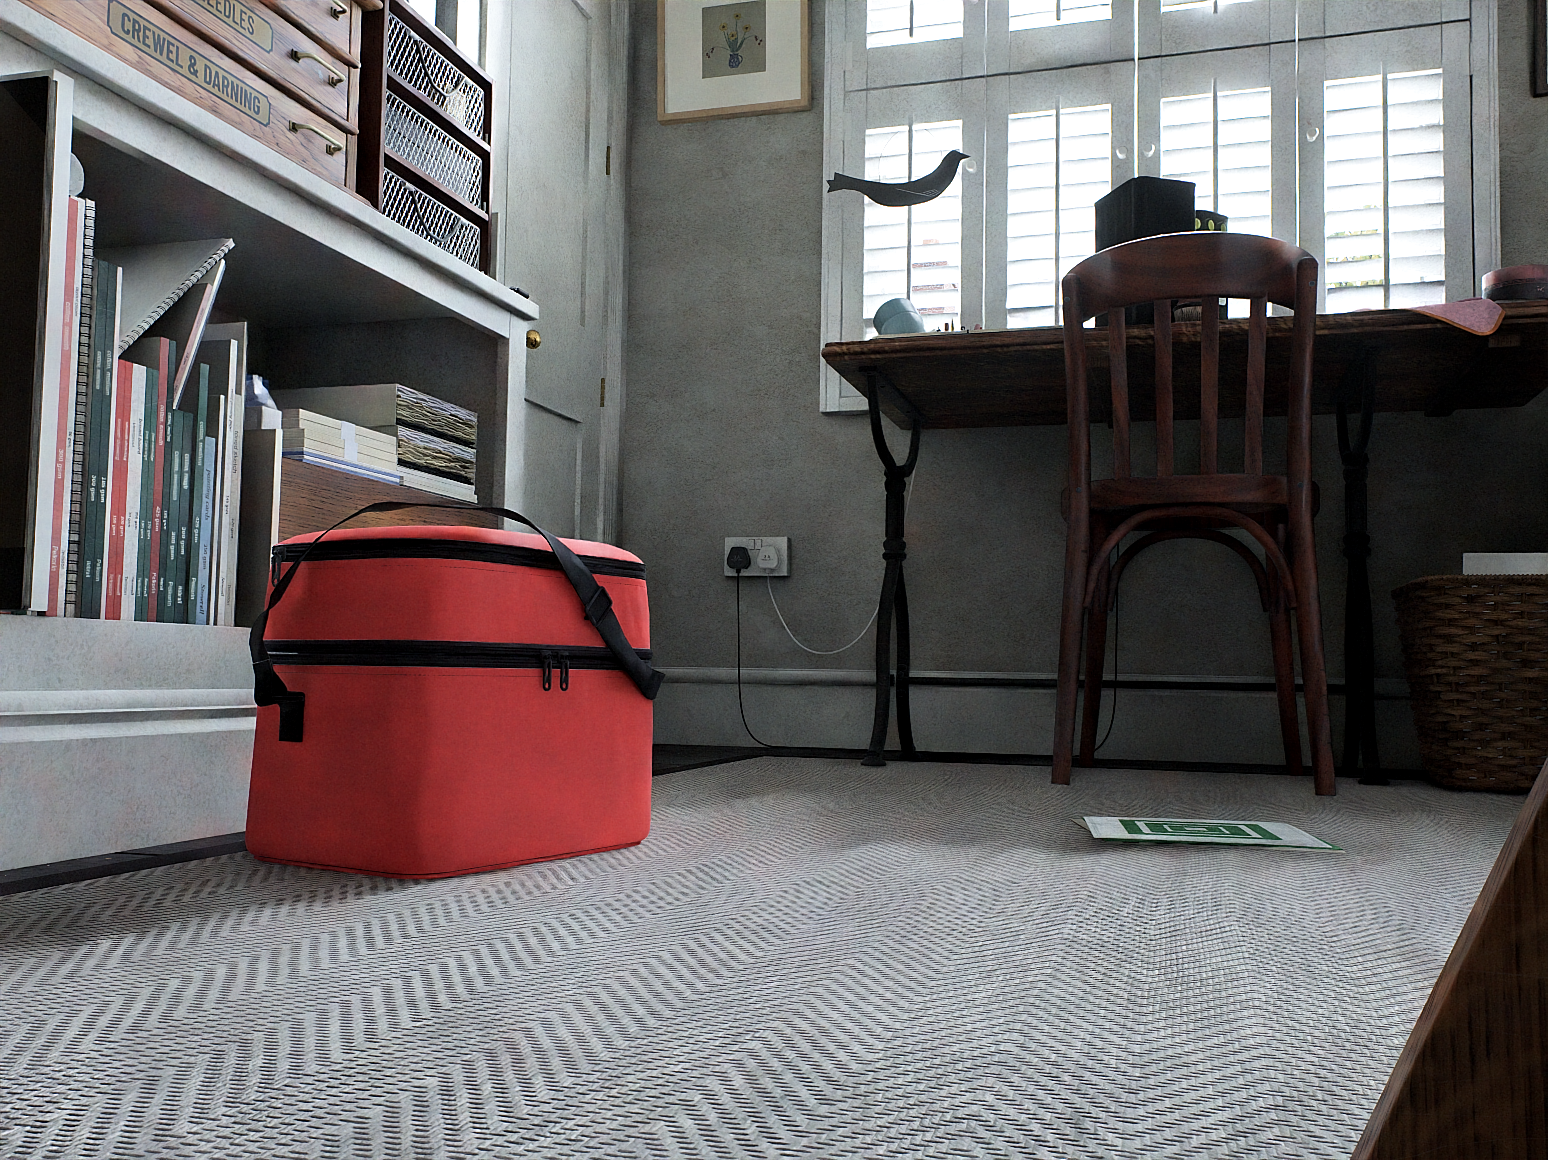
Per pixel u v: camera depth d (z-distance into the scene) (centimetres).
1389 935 85.1
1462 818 161.5
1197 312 215.7
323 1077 51.9
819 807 159.5
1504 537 262.9
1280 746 269.5
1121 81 286.1
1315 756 190.3
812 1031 59.5
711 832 132.7
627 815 119.2
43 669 112.5
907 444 297.6
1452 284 264.9
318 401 172.0
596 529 301.4
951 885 101.7
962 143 294.8
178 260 134.7
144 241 162.5
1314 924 88.4
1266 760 270.1
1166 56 284.9
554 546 109.9
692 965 72.4
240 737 132.2
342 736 104.0
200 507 130.6
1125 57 286.2
